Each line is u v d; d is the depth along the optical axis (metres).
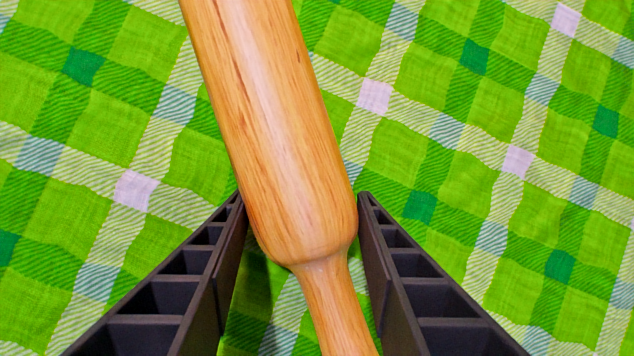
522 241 0.178
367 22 0.171
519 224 0.178
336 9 0.169
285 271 0.160
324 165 0.123
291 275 0.160
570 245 0.182
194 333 0.077
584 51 0.188
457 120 0.176
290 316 0.159
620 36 0.192
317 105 0.127
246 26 0.118
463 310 0.085
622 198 0.188
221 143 0.158
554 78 0.185
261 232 0.127
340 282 0.132
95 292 0.148
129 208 0.151
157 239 0.152
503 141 0.179
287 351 0.159
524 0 0.184
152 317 0.076
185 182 0.155
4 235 0.144
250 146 0.121
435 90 0.175
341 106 0.167
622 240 0.187
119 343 0.078
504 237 0.177
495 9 0.181
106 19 0.153
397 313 0.085
